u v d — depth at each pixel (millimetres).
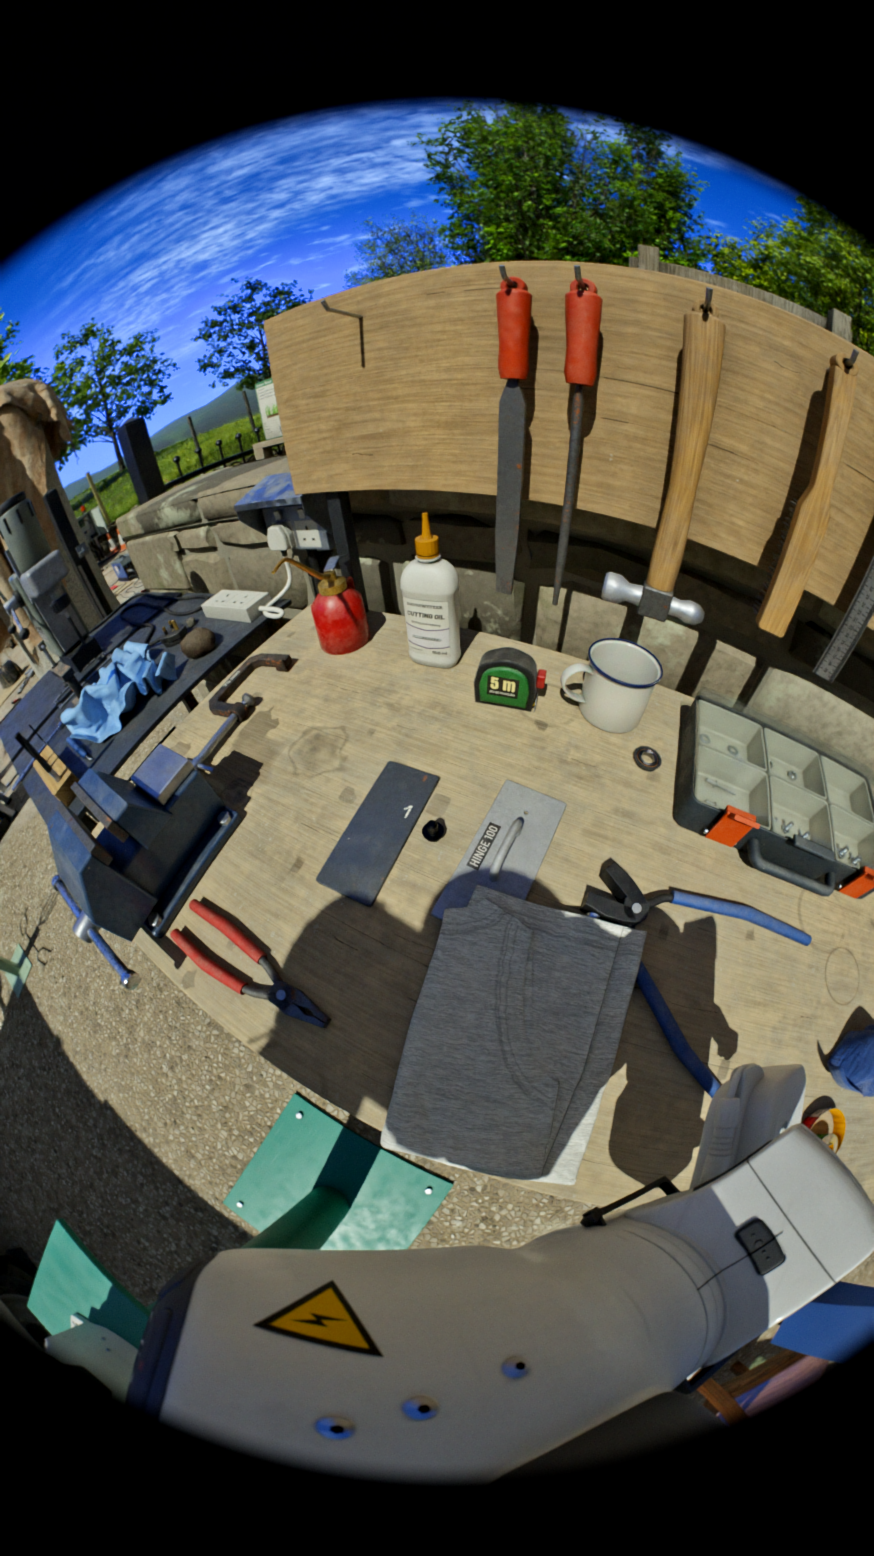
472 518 504
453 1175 735
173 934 304
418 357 241
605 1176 193
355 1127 819
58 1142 566
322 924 327
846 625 238
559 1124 220
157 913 309
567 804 389
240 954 309
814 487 158
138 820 266
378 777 409
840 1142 139
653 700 475
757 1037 239
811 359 84
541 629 610
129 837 291
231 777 425
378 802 391
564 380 223
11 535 307
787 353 94
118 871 262
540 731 446
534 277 134
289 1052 262
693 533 292
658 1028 261
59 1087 714
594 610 528
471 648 541
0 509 255
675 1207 64
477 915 313
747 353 118
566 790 399
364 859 356
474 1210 665
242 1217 589
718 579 408
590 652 409
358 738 449
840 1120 156
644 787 397
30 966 973
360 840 367
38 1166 449
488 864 349
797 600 235
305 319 207
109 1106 733
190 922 324
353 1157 755
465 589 600
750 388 146
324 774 421
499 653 422
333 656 546
